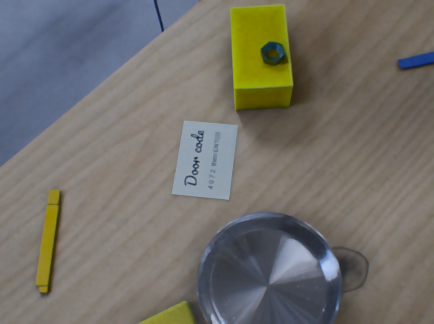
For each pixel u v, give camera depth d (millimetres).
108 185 568
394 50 616
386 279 511
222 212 548
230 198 554
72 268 533
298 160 567
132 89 615
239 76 550
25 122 1634
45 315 516
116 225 549
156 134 590
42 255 536
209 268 505
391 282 509
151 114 600
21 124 1632
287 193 552
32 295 525
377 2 645
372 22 633
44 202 564
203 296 481
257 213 502
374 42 622
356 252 523
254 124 587
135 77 622
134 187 565
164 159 577
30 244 546
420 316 495
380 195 545
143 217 551
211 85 611
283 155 570
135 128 594
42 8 1813
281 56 545
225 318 493
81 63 1711
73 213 557
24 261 539
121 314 512
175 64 626
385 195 545
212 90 608
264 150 574
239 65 556
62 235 548
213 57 627
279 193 553
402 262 517
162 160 576
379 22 633
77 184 571
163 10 1778
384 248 523
